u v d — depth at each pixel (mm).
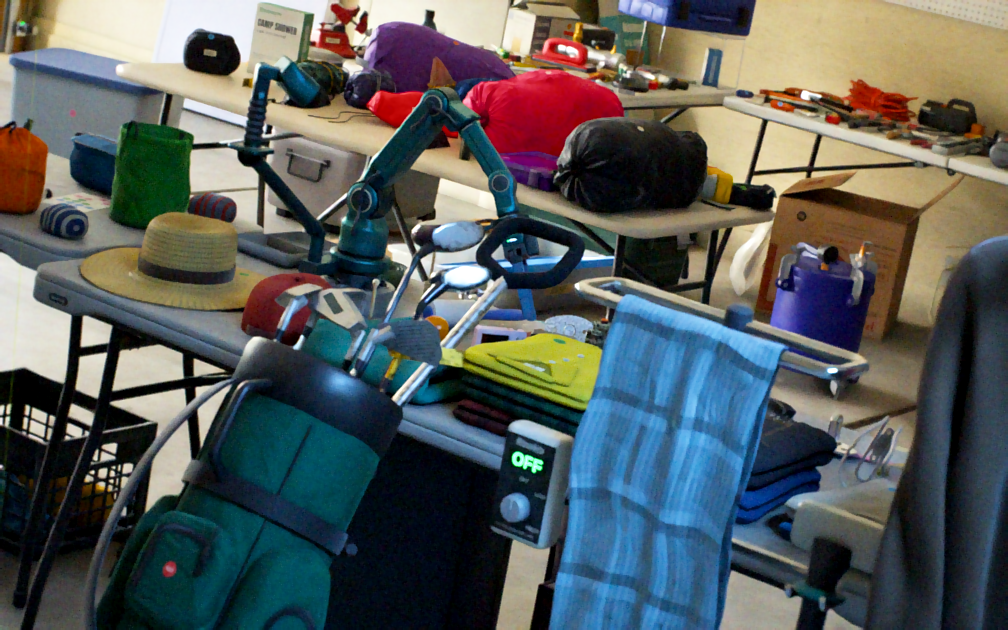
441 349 3158
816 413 7069
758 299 8319
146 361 6275
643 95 7874
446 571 4227
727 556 2788
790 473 3505
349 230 4163
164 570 3018
